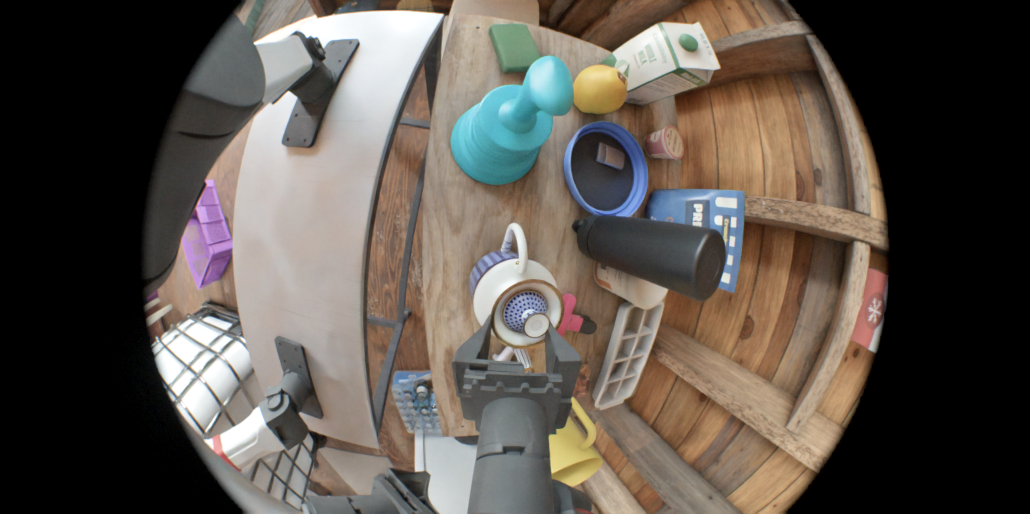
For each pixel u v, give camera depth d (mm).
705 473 326
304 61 104
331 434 317
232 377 389
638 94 338
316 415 294
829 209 112
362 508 101
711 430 389
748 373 330
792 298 256
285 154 220
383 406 481
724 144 427
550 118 245
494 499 86
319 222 264
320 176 251
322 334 290
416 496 169
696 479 328
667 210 389
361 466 1222
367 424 339
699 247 164
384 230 1035
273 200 228
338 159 255
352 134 254
